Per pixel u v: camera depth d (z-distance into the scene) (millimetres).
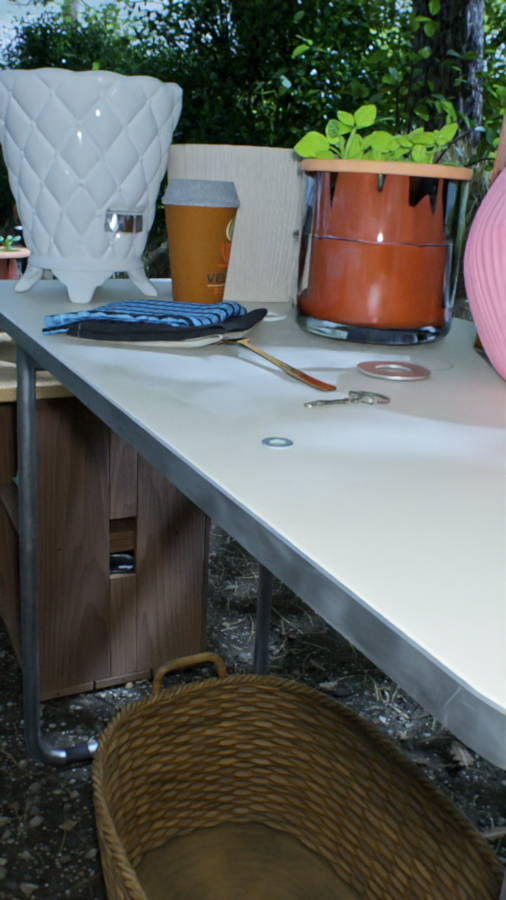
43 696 1279
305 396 494
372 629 247
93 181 769
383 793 908
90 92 727
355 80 2854
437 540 298
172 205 757
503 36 8384
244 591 1663
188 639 1372
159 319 610
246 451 386
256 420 437
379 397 499
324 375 552
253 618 1571
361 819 941
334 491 341
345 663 1432
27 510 981
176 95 792
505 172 502
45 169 766
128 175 787
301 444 401
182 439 398
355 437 417
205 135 2819
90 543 1235
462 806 1112
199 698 994
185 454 377
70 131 745
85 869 976
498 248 478
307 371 561
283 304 876
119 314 617
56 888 946
